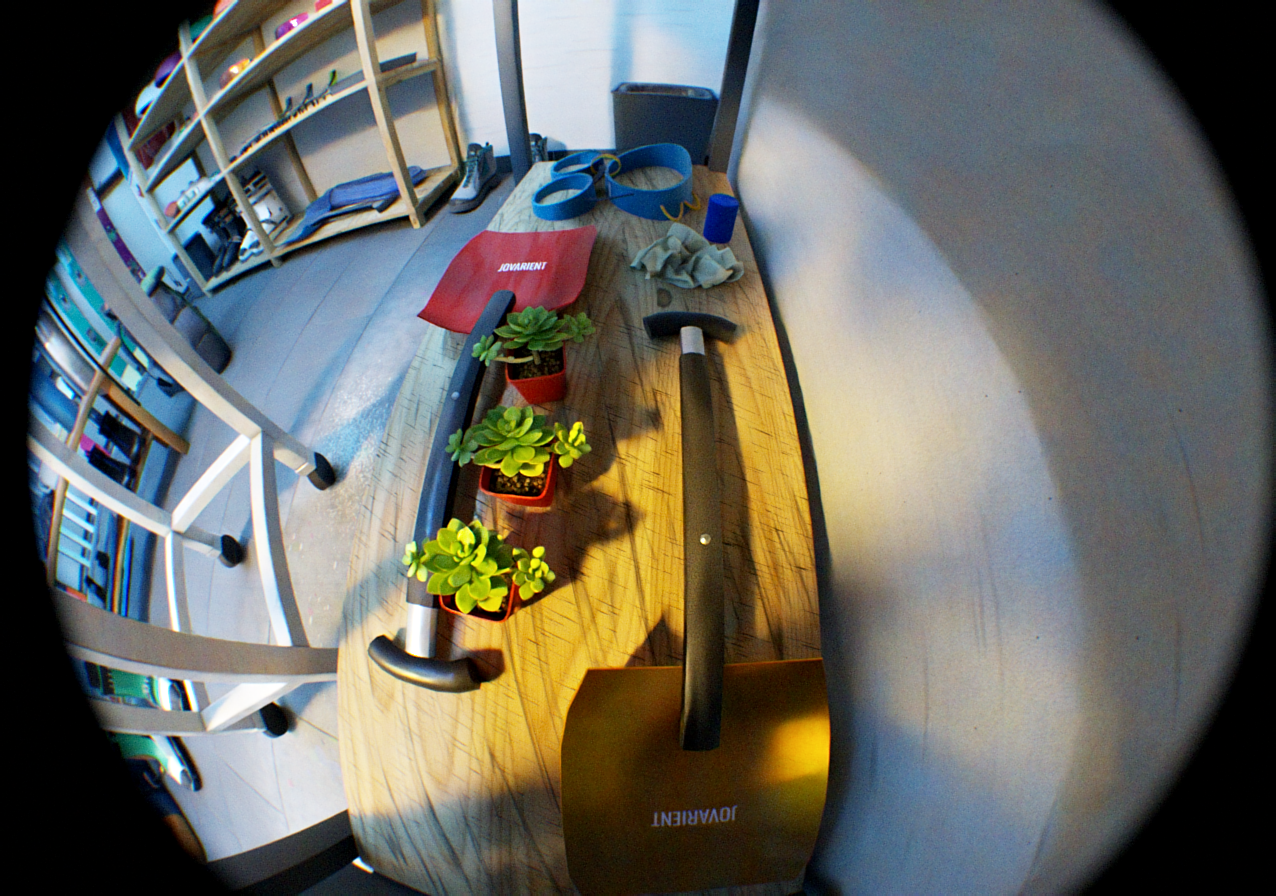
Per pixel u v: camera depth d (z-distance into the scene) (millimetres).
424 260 794
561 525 314
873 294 286
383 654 212
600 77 781
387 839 124
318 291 745
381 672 224
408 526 296
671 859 158
